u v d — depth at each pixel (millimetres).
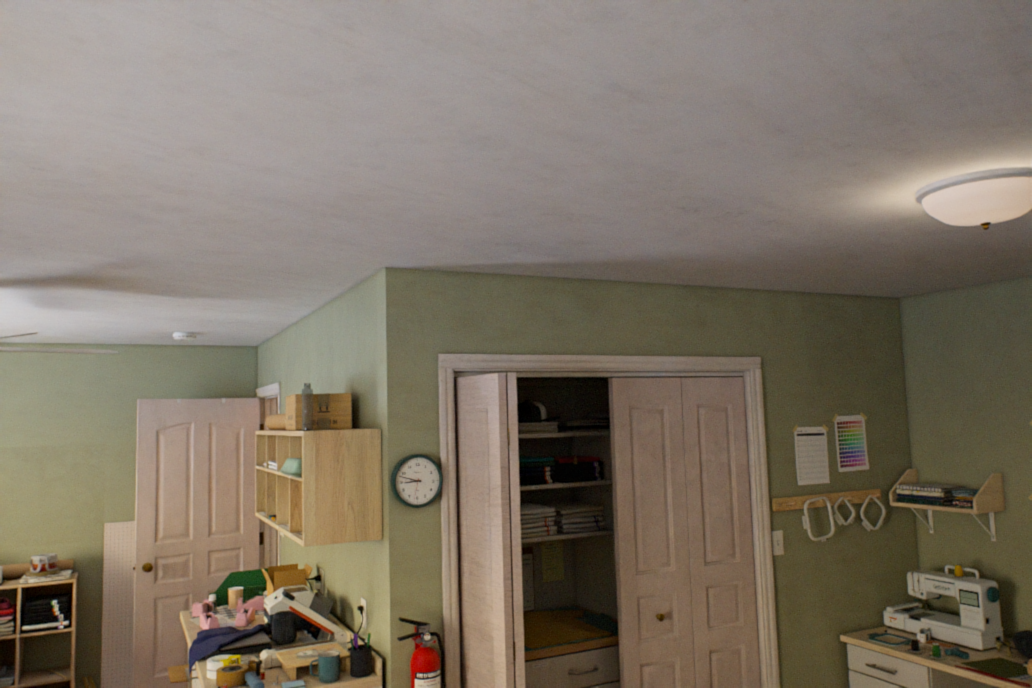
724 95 1503
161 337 5245
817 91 1497
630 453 3522
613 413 3508
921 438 4211
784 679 3739
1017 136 1780
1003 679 3183
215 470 5601
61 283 3225
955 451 4038
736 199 2241
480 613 2972
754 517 3777
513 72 1377
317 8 1146
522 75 1390
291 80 1384
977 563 3925
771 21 1223
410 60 1320
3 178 1873
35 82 1363
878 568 4077
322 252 2781
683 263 3175
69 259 2778
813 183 2104
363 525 3019
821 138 1757
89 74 1338
